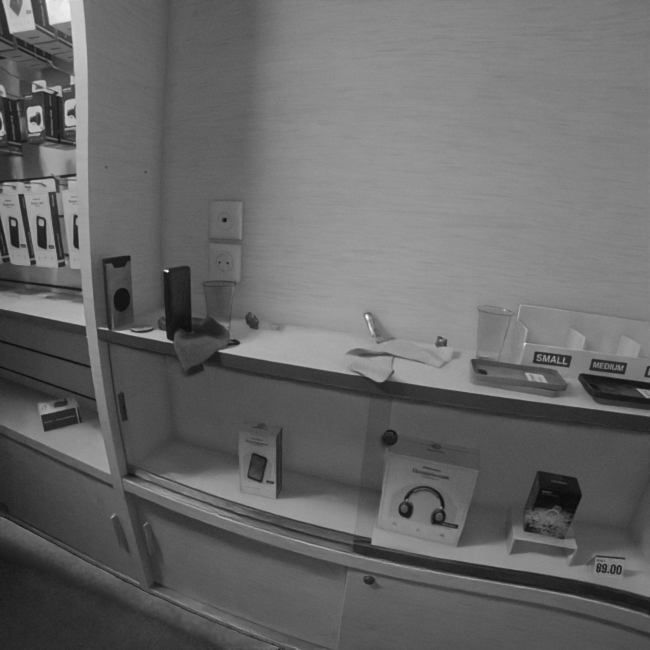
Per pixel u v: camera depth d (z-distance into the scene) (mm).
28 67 852
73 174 942
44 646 858
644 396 508
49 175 956
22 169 984
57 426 999
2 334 1207
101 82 626
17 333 1174
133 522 883
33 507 1055
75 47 588
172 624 950
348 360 604
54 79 873
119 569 983
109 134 673
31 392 1191
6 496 1100
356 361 593
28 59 810
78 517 974
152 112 772
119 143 704
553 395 529
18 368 1223
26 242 855
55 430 990
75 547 1035
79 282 1011
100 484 885
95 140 645
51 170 949
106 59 624
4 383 1231
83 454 904
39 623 907
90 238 682
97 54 604
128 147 730
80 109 617
